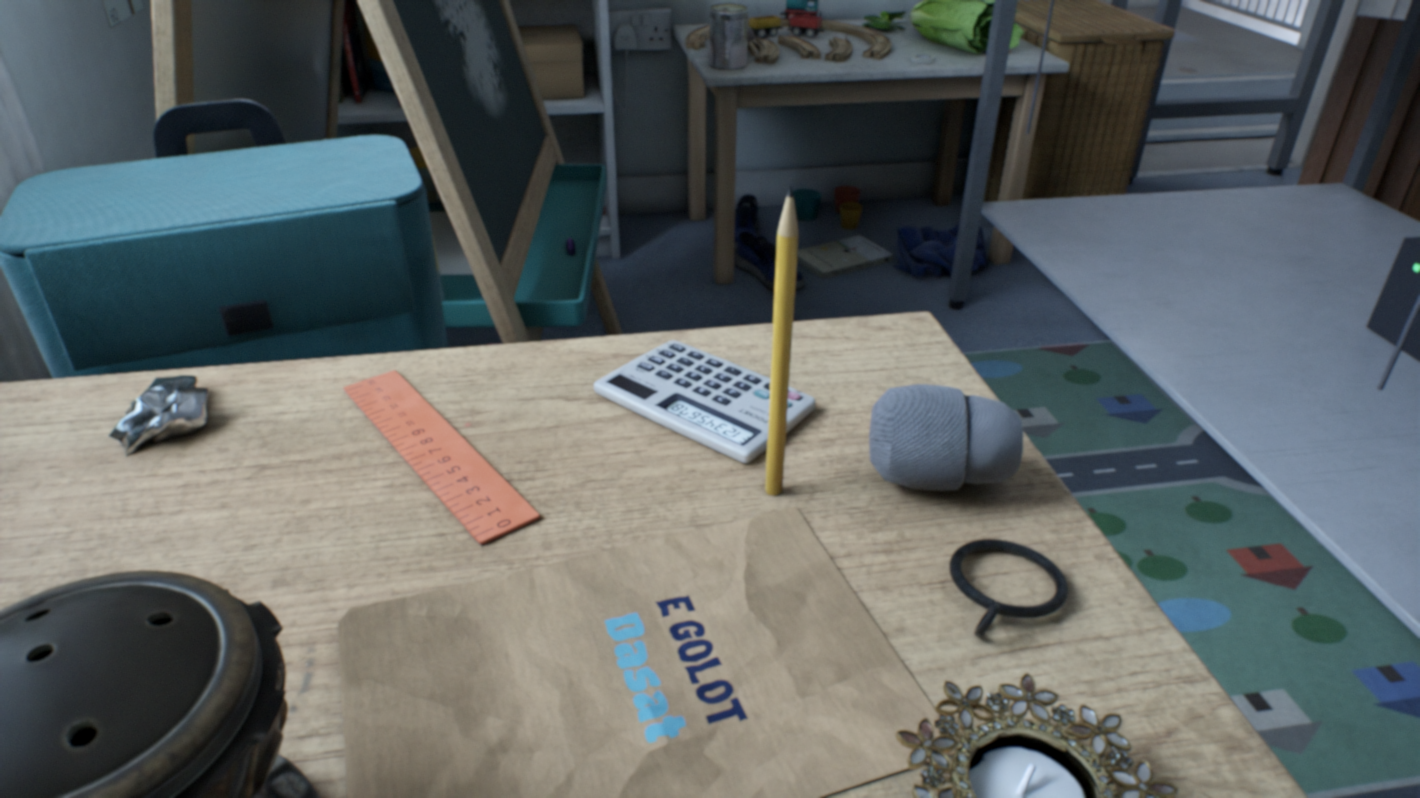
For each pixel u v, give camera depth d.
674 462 0.469
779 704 0.345
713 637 0.372
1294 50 3.999
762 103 1.927
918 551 0.416
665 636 0.372
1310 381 1.360
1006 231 1.809
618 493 0.449
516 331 1.066
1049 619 0.383
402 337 0.715
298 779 0.311
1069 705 0.347
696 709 0.343
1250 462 1.198
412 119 0.933
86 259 0.596
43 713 0.220
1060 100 2.106
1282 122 2.668
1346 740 1.113
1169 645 0.372
